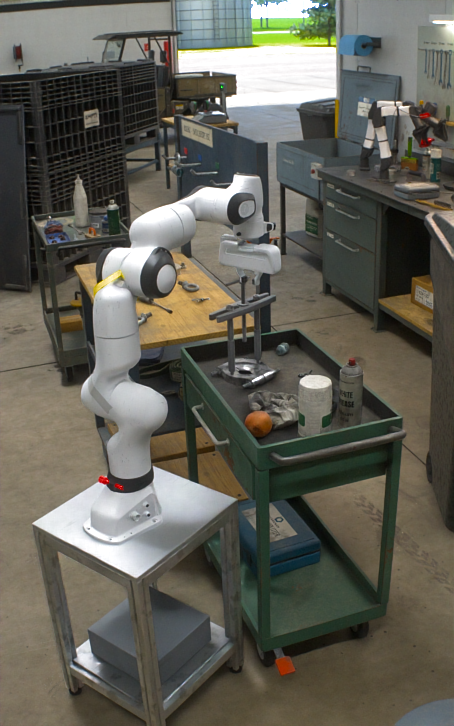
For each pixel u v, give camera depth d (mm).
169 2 18894
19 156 5602
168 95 12130
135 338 1878
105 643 2231
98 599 2756
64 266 6100
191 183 3276
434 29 4858
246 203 2115
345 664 2431
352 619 2374
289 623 2398
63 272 6101
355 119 6053
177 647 2203
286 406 2218
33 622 2645
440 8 4782
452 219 2762
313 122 6748
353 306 5398
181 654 2230
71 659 2276
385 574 2344
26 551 3018
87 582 2843
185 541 1997
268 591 2205
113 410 1925
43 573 2141
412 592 2731
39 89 5454
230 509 2139
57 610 2177
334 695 2313
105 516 1996
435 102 5031
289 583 2574
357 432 2087
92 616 2673
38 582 2845
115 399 1920
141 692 2161
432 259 2894
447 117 4864
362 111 5934
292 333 2729
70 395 4276
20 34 18004
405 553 2937
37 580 2855
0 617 2668
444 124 4608
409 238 4837
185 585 2818
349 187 4908
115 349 1857
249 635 2572
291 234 6465
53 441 3816
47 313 4883
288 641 2316
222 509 2116
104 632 2251
